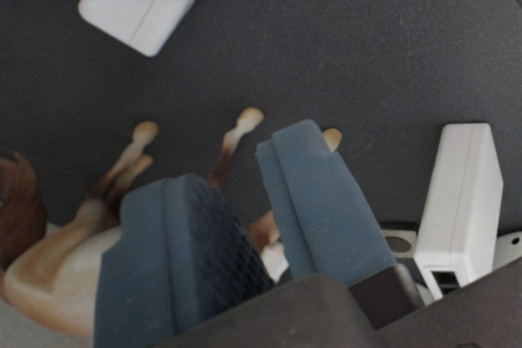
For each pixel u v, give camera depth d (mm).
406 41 284
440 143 319
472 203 288
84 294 281
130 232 89
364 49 292
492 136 332
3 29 313
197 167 393
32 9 299
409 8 269
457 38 279
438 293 301
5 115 372
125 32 225
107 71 328
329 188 88
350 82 311
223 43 300
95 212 316
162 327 75
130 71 326
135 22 221
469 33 276
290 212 87
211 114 347
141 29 223
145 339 74
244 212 432
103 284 82
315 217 84
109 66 325
